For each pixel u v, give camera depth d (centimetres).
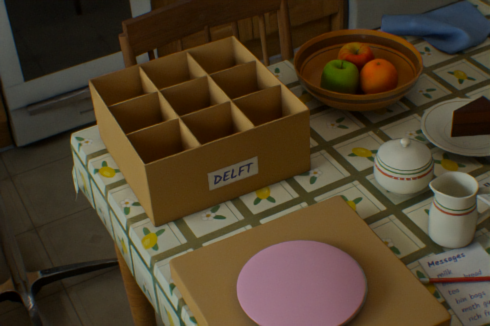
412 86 149.3
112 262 228.1
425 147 131.6
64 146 281.7
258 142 131.5
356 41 164.9
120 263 169.4
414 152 129.3
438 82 160.2
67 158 276.0
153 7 274.2
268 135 131.6
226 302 112.6
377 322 107.9
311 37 323.1
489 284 116.1
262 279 113.5
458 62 165.3
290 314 108.0
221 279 116.2
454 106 150.2
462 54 168.1
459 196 124.3
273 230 123.7
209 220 131.8
